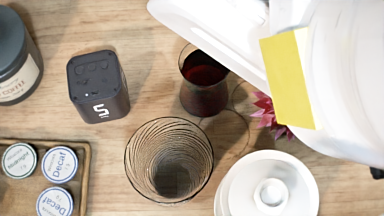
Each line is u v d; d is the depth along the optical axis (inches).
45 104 25.87
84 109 23.71
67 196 23.00
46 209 22.80
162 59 26.60
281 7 9.35
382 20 5.96
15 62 23.05
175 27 12.97
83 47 26.93
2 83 23.60
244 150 24.88
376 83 6.16
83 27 27.34
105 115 24.66
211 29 11.15
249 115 25.48
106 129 25.36
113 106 23.99
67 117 25.61
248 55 11.32
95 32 27.21
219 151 24.89
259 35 11.15
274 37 9.11
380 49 5.97
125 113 25.09
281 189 20.96
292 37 8.35
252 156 22.05
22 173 23.39
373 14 6.19
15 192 24.14
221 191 21.49
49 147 24.73
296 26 8.80
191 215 23.87
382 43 5.93
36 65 25.25
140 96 25.92
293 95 8.94
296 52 8.35
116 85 23.35
